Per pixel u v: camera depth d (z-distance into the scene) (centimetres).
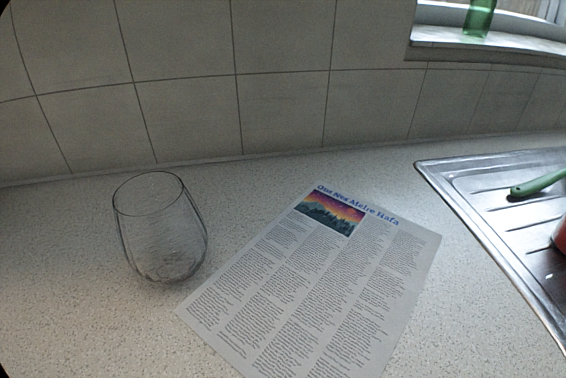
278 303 31.7
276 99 47.8
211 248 37.3
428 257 36.9
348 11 41.3
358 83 49.1
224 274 34.3
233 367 26.4
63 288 31.6
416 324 30.0
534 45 55.5
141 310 30.3
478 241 39.2
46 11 32.1
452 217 42.9
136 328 28.7
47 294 30.7
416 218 42.5
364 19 42.5
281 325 29.7
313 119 51.6
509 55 52.3
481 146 59.9
